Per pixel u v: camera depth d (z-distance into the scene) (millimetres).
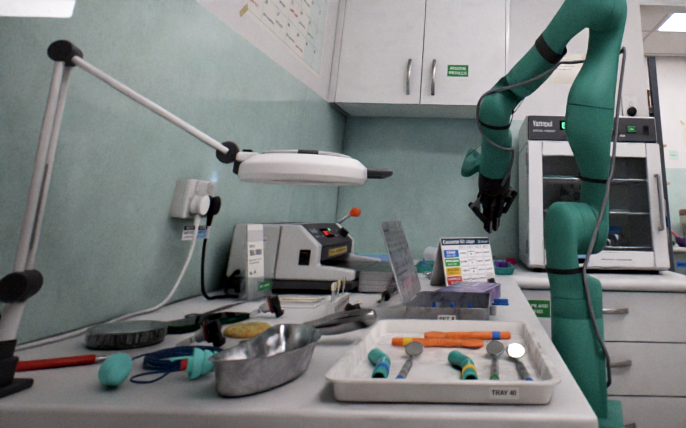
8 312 556
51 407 511
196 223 1096
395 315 1006
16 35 714
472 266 1497
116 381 552
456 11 2331
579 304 916
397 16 2320
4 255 703
